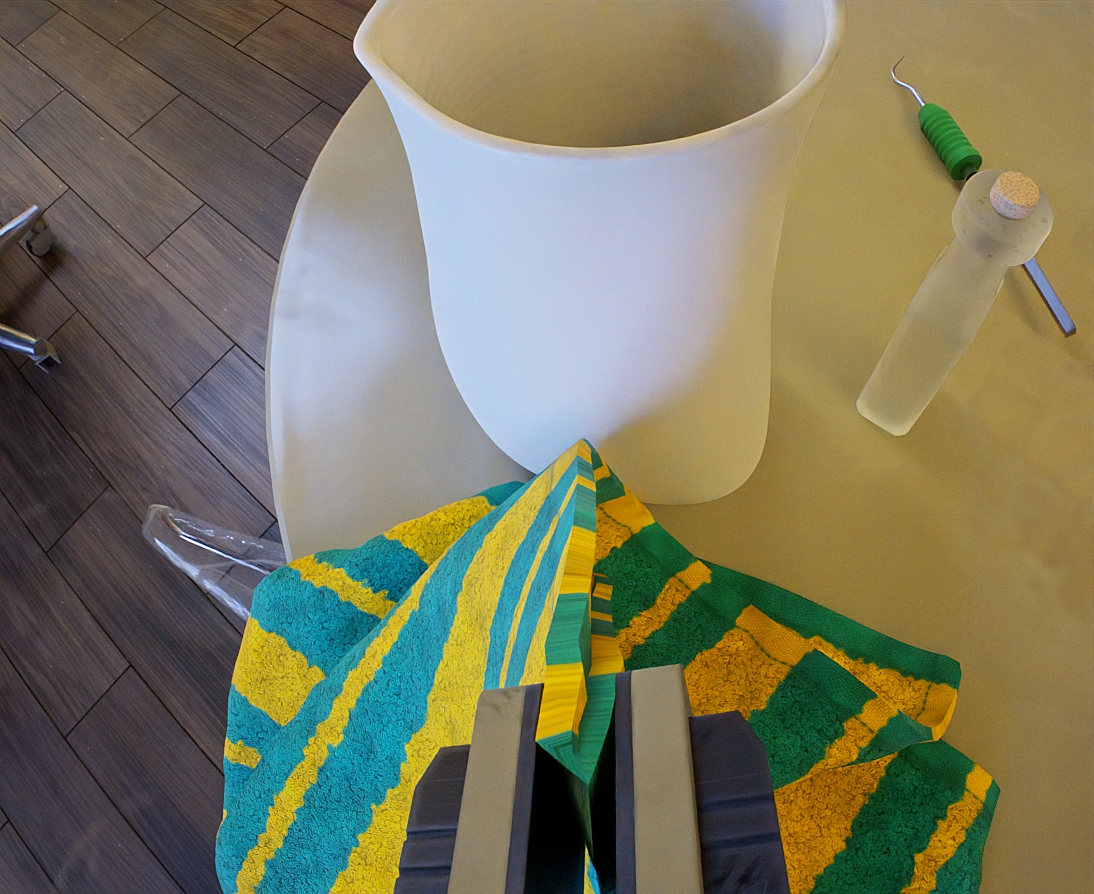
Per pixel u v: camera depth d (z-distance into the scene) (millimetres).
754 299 179
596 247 148
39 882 1003
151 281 1386
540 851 70
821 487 266
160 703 1094
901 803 217
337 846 223
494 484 276
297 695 249
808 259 300
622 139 232
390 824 217
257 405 1266
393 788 218
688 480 232
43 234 1403
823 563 256
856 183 313
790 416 277
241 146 1493
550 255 149
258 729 256
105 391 1305
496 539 194
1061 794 221
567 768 74
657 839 64
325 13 1629
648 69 205
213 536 1186
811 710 215
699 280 162
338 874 222
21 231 1355
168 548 1185
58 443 1275
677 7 184
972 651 241
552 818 77
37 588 1177
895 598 250
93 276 1406
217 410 1269
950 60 336
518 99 210
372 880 216
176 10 1699
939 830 209
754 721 219
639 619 247
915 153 317
